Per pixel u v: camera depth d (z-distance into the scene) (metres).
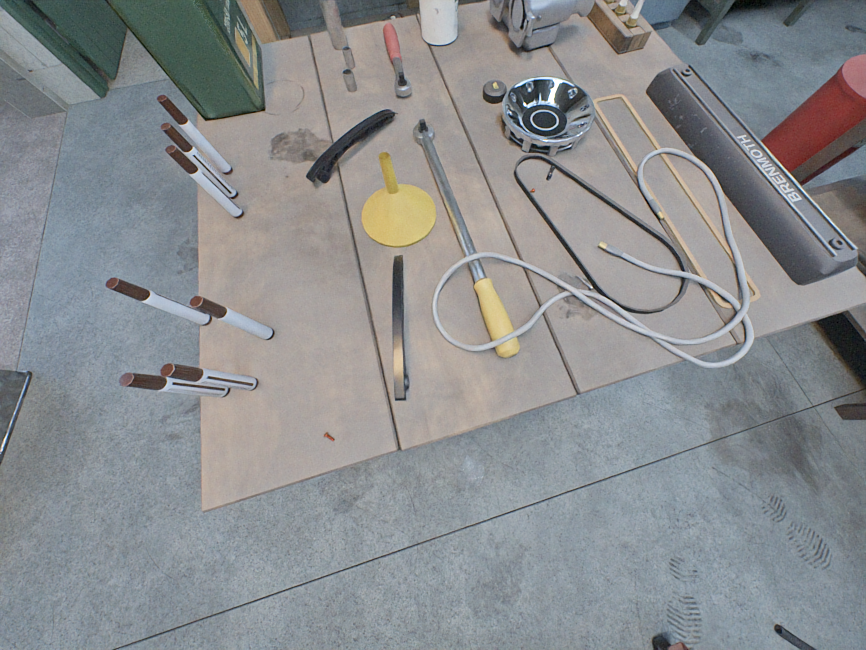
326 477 1.091
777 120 1.674
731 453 1.107
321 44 0.605
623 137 0.513
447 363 0.384
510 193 0.475
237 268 0.434
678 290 0.416
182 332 1.283
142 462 1.113
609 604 0.962
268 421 0.362
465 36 0.610
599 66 0.575
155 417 1.166
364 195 0.476
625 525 1.034
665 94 0.516
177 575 0.996
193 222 1.474
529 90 0.522
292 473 0.343
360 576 0.991
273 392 0.374
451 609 0.961
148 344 1.266
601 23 0.599
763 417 1.148
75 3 1.674
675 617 0.949
